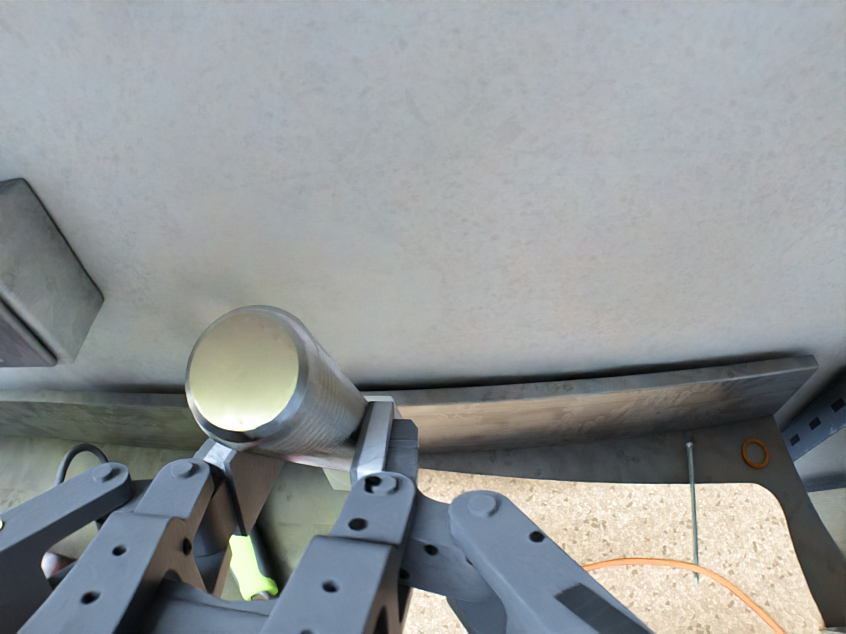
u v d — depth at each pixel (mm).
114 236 217
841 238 215
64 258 212
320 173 196
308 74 160
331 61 157
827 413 342
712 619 246
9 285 172
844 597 248
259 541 300
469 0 139
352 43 152
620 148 184
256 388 71
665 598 262
